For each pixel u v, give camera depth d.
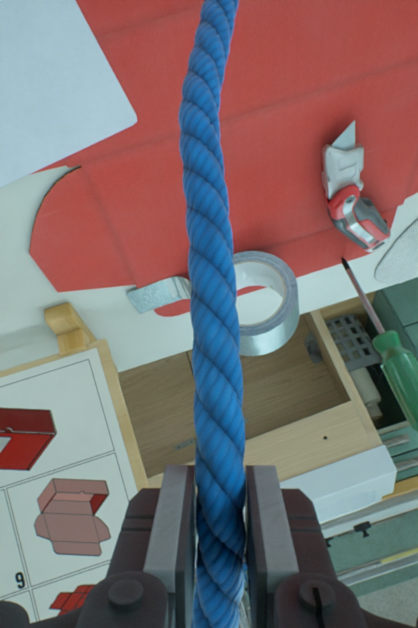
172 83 0.297
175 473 0.110
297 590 0.075
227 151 0.351
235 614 0.113
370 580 2.194
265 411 1.075
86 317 0.477
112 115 0.302
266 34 0.289
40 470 0.444
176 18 0.267
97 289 0.445
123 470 0.444
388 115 0.368
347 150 0.370
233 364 0.108
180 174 0.357
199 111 0.132
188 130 0.130
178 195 0.373
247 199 0.398
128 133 0.316
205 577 0.110
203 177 0.123
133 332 0.524
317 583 0.074
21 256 0.384
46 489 0.442
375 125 0.372
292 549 0.085
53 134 0.302
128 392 1.190
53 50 0.262
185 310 0.511
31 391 0.453
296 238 0.462
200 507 0.109
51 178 0.332
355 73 0.329
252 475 0.109
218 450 0.104
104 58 0.273
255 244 0.451
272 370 1.108
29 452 0.446
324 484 0.754
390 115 0.368
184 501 0.099
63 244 0.382
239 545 0.109
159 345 0.564
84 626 0.069
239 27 0.281
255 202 0.404
